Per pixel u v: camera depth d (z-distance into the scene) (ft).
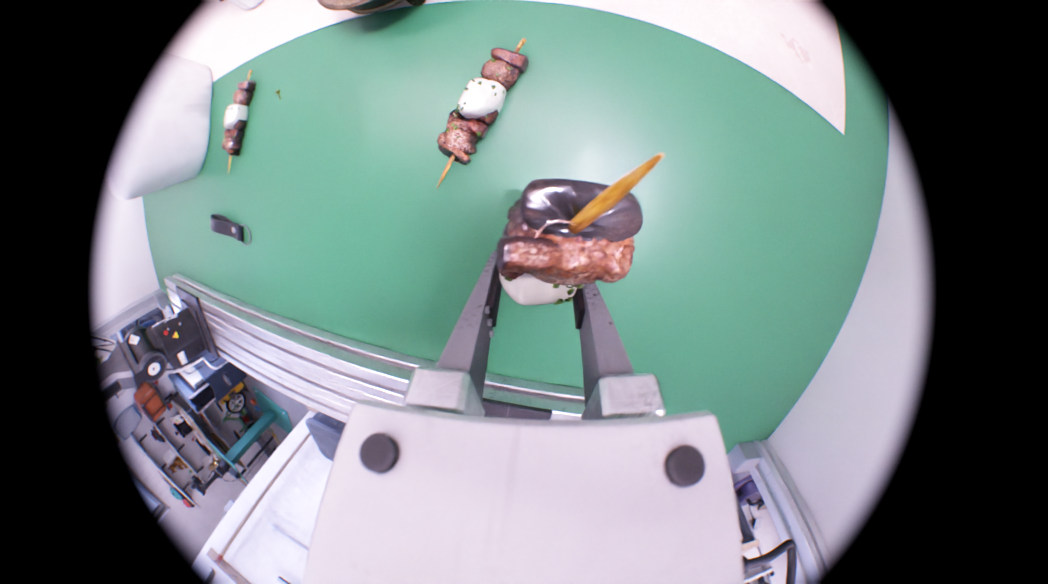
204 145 0.615
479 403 0.234
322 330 0.907
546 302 0.276
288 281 0.849
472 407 0.206
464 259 0.730
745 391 0.803
